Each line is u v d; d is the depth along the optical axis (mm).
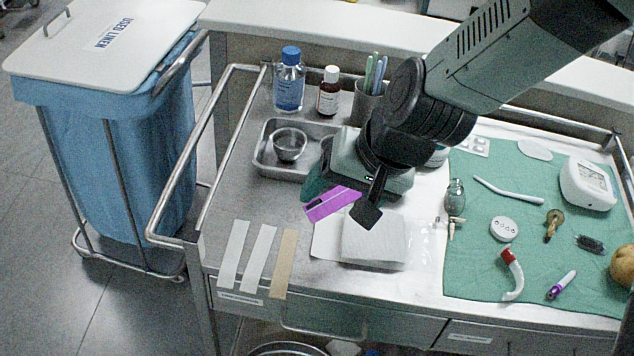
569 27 288
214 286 773
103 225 1548
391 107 457
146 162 1291
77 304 1621
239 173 869
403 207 844
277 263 747
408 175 549
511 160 949
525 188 898
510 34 317
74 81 1050
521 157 959
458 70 373
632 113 995
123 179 1327
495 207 859
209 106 936
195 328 1612
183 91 1376
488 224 830
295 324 818
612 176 947
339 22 1067
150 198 1392
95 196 1427
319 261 756
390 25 1078
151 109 1131
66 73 1069
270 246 767
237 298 787
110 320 1596
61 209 1901
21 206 1889
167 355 1535
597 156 990
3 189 1942
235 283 754
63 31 1203
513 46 322
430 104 428
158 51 1145
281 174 848
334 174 551
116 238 1572
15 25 2929
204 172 2103
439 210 845
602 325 700
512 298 720
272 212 815
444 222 828
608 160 985
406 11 1289
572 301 729
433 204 854
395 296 723
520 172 928
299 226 800
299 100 971
